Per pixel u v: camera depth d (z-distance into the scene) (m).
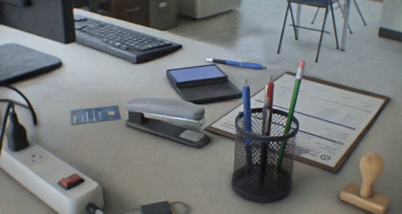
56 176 0.589
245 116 0.611
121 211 0.585
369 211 0.581
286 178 0.649
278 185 0.596
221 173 0.665
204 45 1.169
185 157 0.702
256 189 0.625
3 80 0.932
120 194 0.617
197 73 0.962
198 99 0.864
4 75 0.952
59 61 1.027
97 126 0.786
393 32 4.425
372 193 0.584
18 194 0.610
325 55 3.993
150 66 1.036
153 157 0.701
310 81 0.958
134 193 0.620
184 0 4.882
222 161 0.693
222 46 4.160
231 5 5.168
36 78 0.974
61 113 0.828
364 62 3.860
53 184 0.573
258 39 4.357
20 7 0.895
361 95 0.898
